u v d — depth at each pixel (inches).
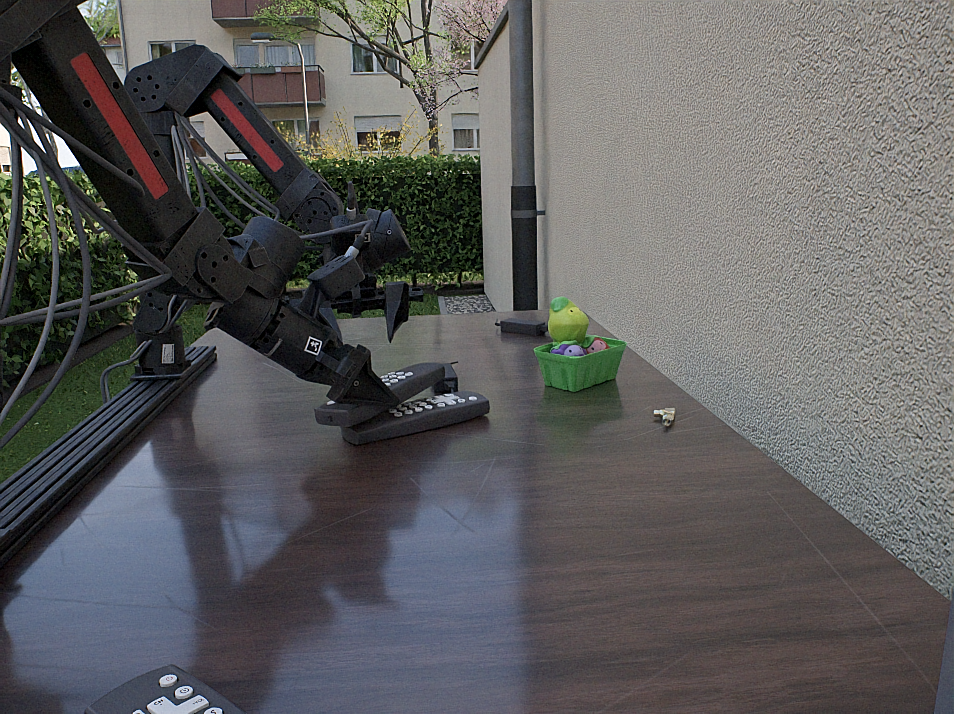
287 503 26.07
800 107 41.38
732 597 19.52
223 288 26.58
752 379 49.41
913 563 33.33
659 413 33.45
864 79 35.25
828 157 38.83
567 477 27.60
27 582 21.16
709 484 26.57
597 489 26.48
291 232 29.38
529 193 123.29
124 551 22.90
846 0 36.28
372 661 17.40
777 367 45.79
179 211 25.29
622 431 32.23
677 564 21.27
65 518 25.26
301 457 30.34
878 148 34.51
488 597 19.93
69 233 172.13
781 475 27.11
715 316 55.19
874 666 16.55
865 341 36.39
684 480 26.99
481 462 29.28
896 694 15.62
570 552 22.16
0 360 20.80
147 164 24.15
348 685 16.58
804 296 42.11
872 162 35.04
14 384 150.66
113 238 203.45
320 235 30.77
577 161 99.17
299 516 25.04
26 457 111.30
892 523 34.80
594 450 30.16
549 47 114.62
